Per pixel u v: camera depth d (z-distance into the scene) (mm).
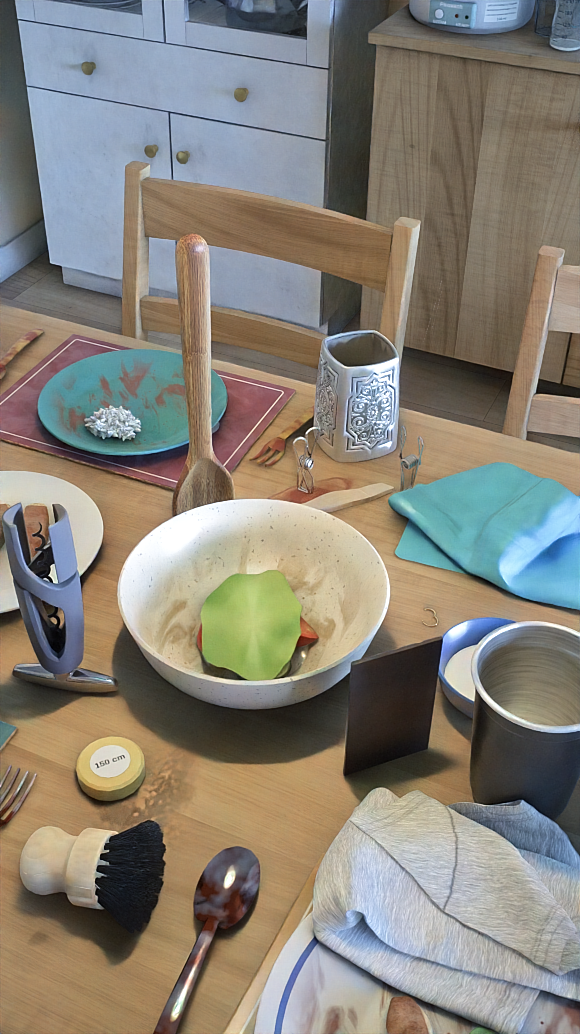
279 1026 659
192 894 754
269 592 932
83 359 1235
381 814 775
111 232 2778
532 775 725
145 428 1159
